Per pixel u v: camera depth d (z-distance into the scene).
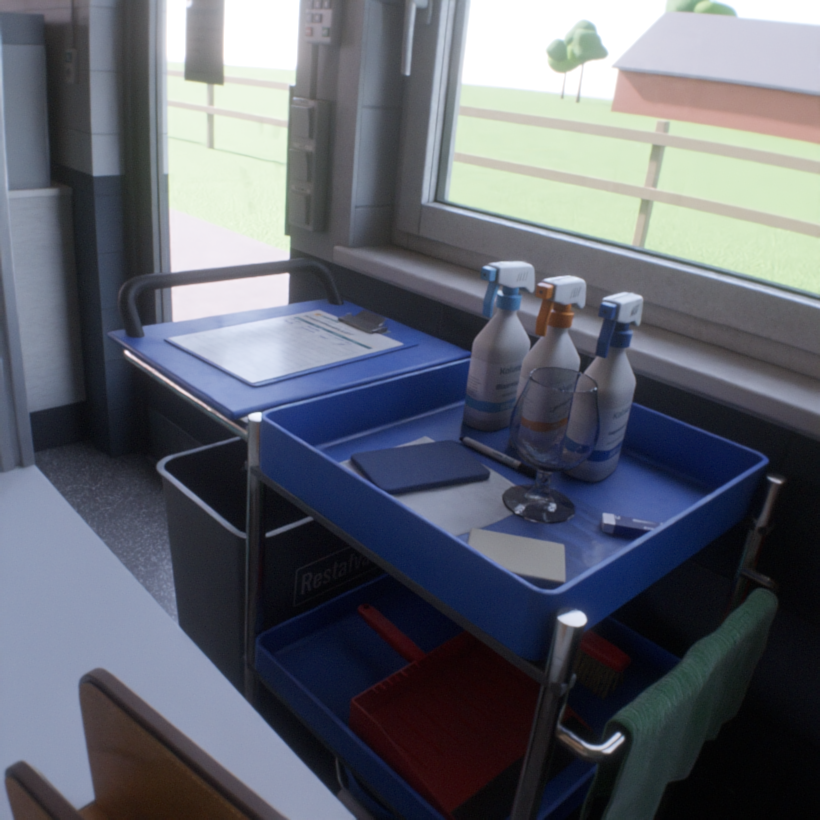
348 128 1.427
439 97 1.389
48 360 2.589
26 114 2.281
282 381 1.056
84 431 2.832
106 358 2.547
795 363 1.039
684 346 1.104
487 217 1.369
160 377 1.085
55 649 0.681
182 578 1.306
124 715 0.449
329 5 1.362
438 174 1.451
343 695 1.024
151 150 2.254
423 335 1.296
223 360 1.097
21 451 0.953
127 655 0.684
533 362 0.988
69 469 2.601
